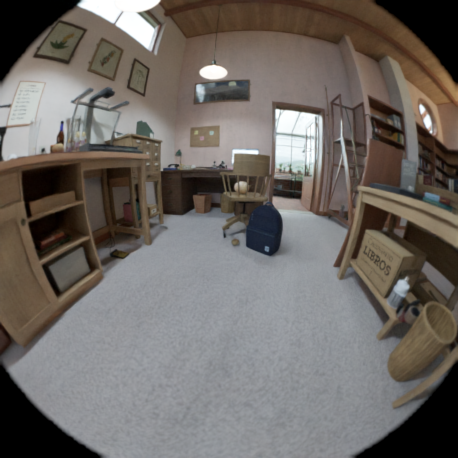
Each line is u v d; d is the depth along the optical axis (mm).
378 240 692
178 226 2117
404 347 240
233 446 139
